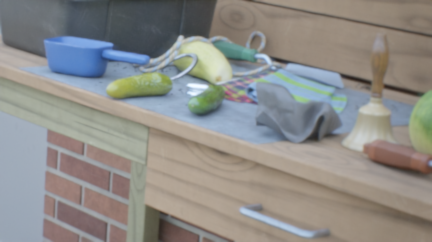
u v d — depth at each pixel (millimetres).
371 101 1705
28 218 3539
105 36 2249
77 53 2091
